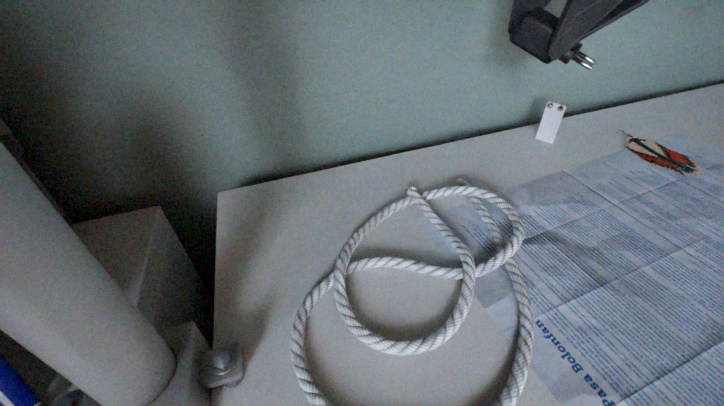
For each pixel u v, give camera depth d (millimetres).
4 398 235
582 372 259
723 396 242
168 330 260
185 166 470
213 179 494
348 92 476
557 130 483
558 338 279
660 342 273
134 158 444
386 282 330
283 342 289
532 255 345
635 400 243
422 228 381
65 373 185
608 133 510
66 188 441
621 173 437
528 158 472
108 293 184
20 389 237
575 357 267
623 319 289
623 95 634
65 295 161
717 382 249
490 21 476
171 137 442
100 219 421
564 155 473
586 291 311
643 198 400
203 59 401
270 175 517
